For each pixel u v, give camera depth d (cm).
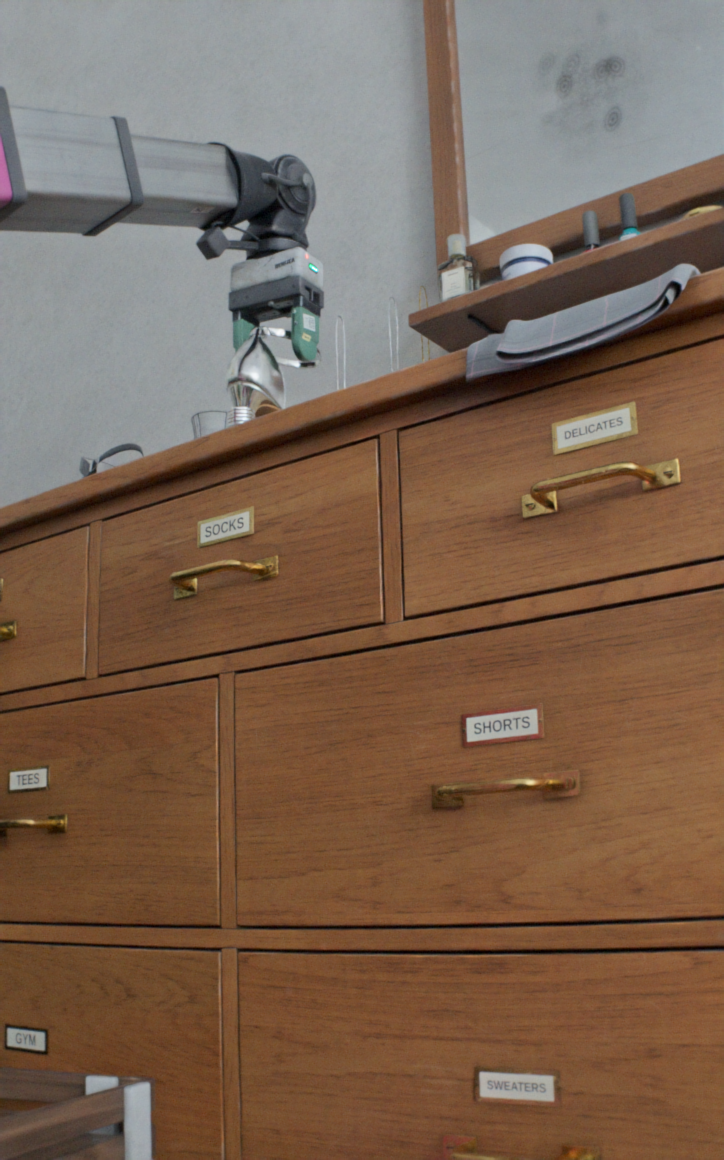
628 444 87.6
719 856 78.1
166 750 110.7
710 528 82.6
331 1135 92.5
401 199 166.7
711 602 81.7
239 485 110.8
